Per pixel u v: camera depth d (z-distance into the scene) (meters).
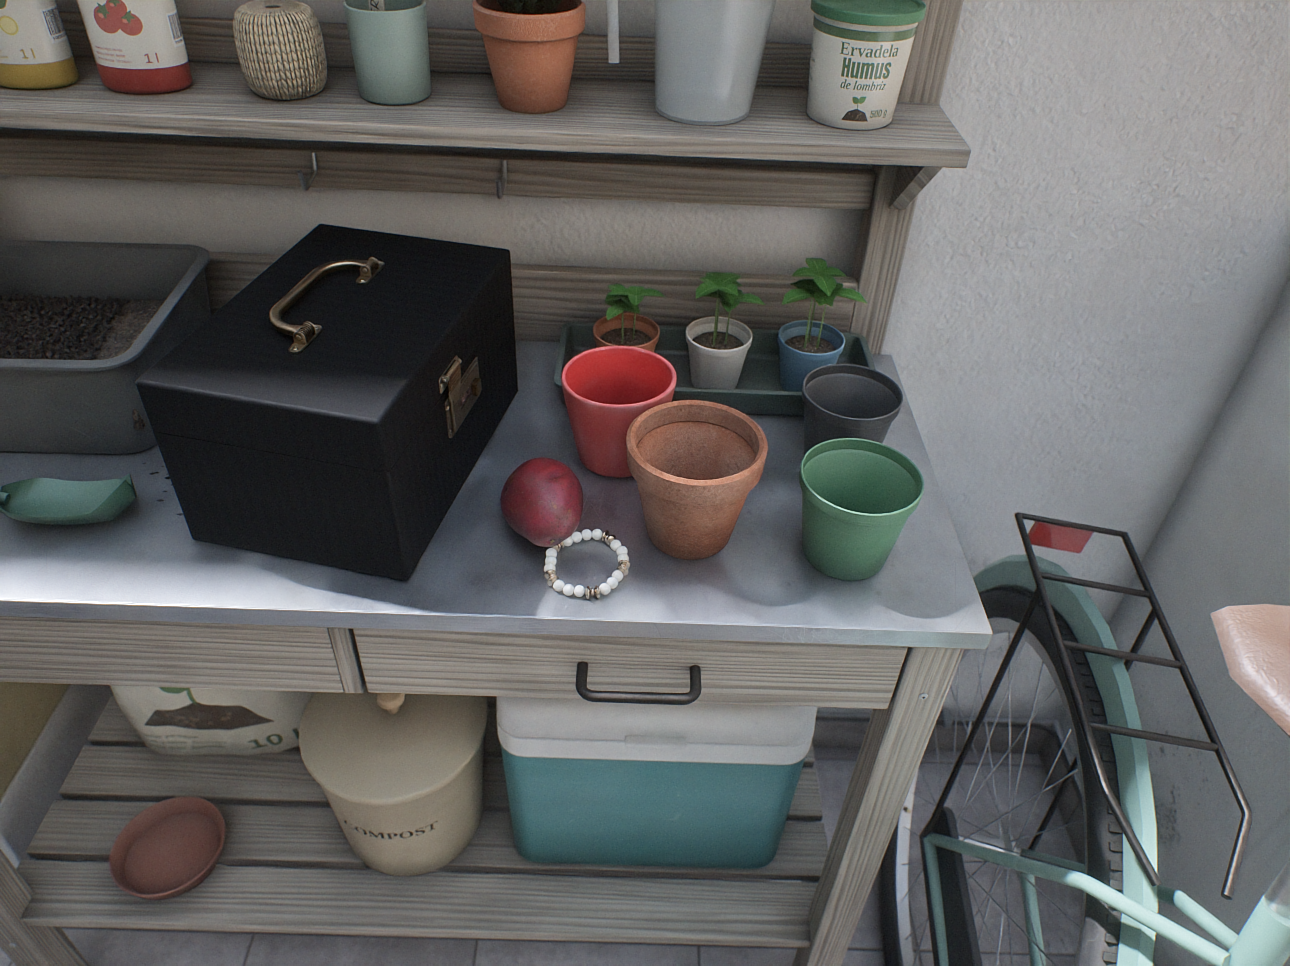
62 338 0.954
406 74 0.849
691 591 0.803
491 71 0.858
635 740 1.053
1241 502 1.187
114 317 1.002
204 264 0.984
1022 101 0.987
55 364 0.828
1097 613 1.023
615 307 0.976
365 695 1.166
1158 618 1.010
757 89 0.945
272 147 0.988
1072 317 1.149
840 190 1.005
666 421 0.839
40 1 0.823
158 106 0.840
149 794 1.307
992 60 0.961
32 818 1.346
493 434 0.964
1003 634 1.519
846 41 0.812
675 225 1.078
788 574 0.824
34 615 0.778
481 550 0.832
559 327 1.098
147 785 1.317
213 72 0.920
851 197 1.009
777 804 1.150
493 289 0.886
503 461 0.931
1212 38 0.945
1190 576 1.288
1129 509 1.346
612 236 1.088
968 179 1.040
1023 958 1.424
